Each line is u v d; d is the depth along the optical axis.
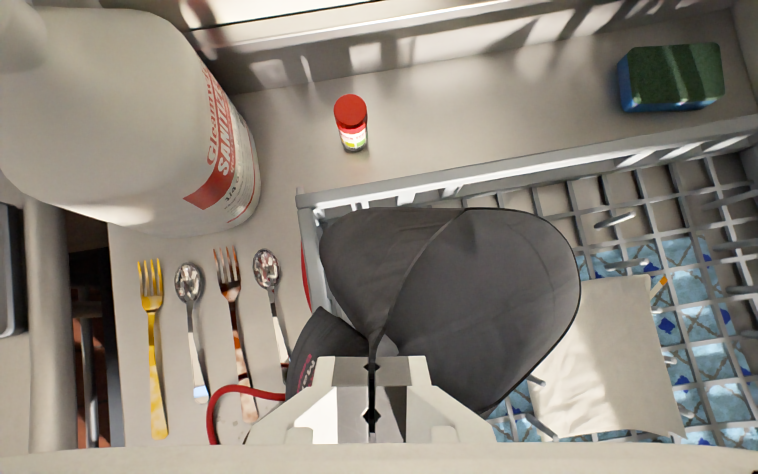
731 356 0.503
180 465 0.084
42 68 0.280
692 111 0.557
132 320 0.518
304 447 0.089
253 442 0.100
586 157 0.445
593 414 0.489
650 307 0.442
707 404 0.495
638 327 0.465
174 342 0.514
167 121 0.336
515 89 0.562
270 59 0.501
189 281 0.524
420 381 0.124
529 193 0.541
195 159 0.361
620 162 0.510
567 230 0.534
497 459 0.085
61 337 0.524
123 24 0.327
